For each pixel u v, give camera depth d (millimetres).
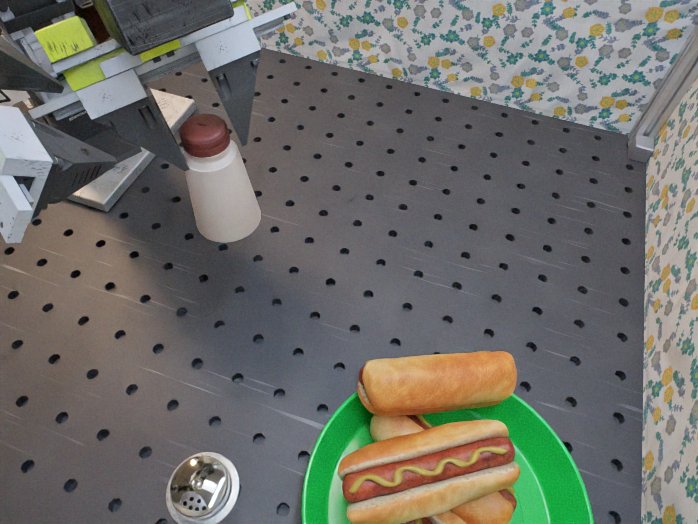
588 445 523
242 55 363
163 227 675
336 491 488
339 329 593
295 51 910
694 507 411
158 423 523
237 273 635
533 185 741
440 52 816
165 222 680
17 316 591
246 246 660
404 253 661
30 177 238
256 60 370
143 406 533
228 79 371
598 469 509
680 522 423
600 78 759
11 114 245
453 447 419
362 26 828
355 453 429
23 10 573
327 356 573
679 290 549
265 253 655
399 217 697
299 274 637
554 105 818
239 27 356
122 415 527
